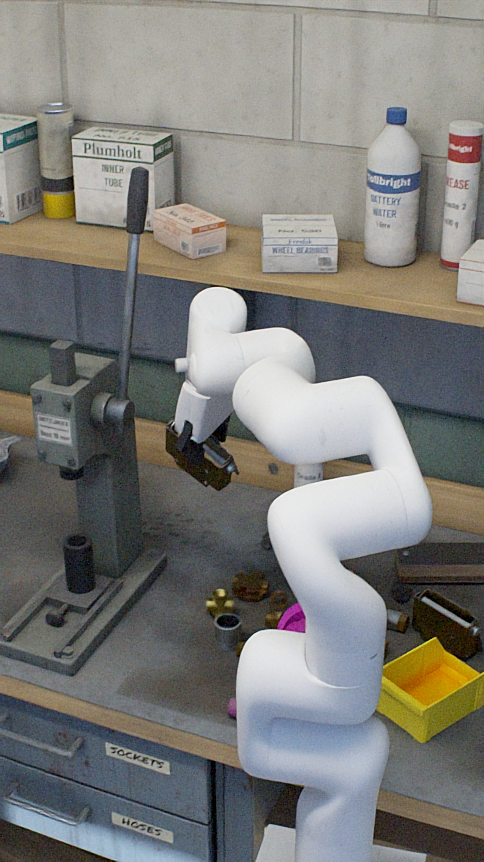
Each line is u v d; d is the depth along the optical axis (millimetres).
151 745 1761
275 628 1895
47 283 2318
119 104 2076
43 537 2148
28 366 2433
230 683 1787
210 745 1691
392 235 1858
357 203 1978
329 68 1891
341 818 1329
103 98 2083
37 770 1908
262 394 1284
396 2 1797
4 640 1835
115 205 2050
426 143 1882
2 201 2086
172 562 2076
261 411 1267
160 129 2069
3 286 2366
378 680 1248
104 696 1763
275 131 1980
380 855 1533
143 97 2050
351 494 1192
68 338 2357
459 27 1775
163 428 2331
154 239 2006
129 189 1693
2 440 2338
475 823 1551
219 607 1914
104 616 1893
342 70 1884
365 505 1189
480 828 1551
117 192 2037
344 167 1958
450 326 2009
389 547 1215
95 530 1952
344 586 1165
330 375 2150
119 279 2244
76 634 1837
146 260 1925
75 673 1811
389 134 1806
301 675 1244
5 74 2143
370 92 1881
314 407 1234
